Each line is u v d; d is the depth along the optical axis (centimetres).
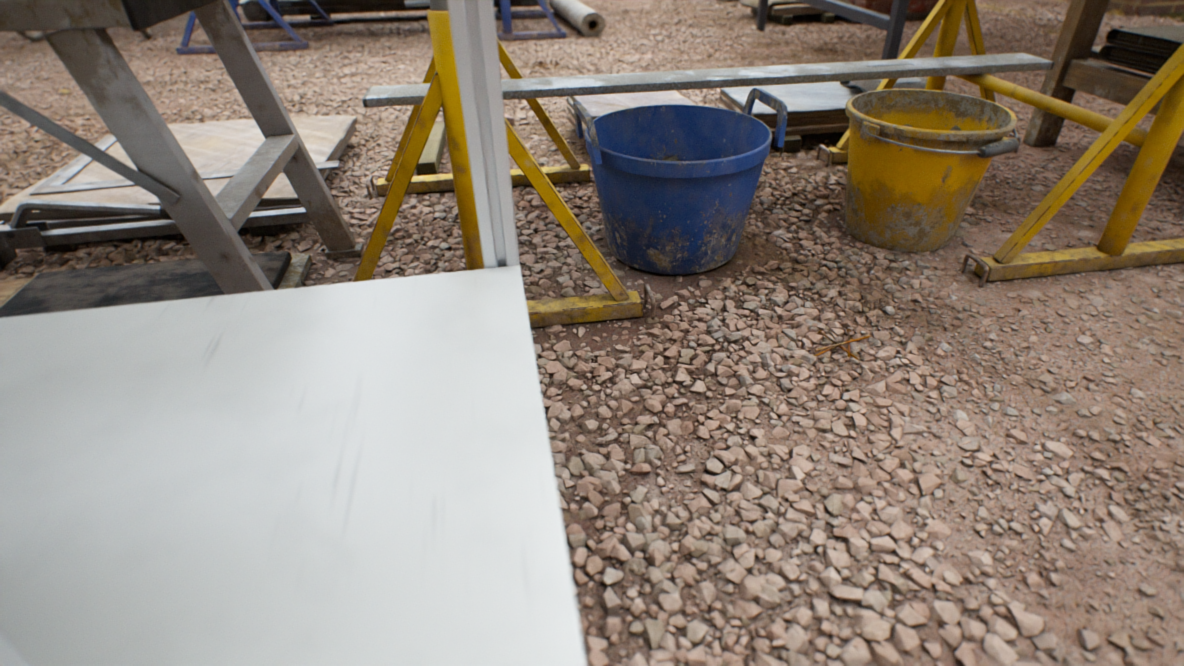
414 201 148.1
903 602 63.8
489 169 66.8
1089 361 95.8
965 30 321.0
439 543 41.4
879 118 132.2
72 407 53.0
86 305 104.2
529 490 45.0
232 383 55.4
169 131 75.4
